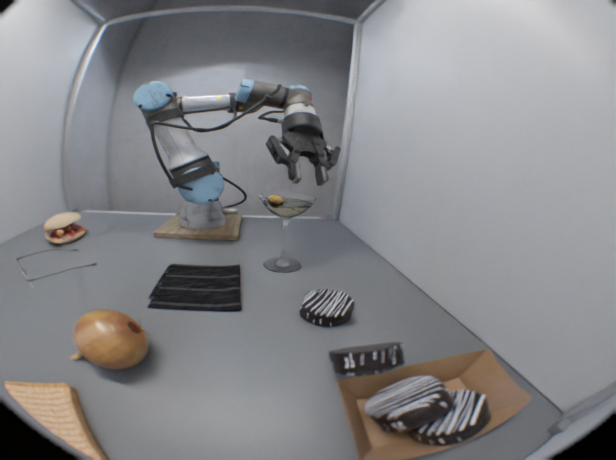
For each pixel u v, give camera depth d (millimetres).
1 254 200
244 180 1214
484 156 255
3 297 114
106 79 719
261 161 1200
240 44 933
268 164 1214
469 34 211
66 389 53
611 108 75
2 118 178
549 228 167
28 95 237
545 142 165
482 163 259
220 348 201
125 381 111
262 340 226
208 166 408
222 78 993
